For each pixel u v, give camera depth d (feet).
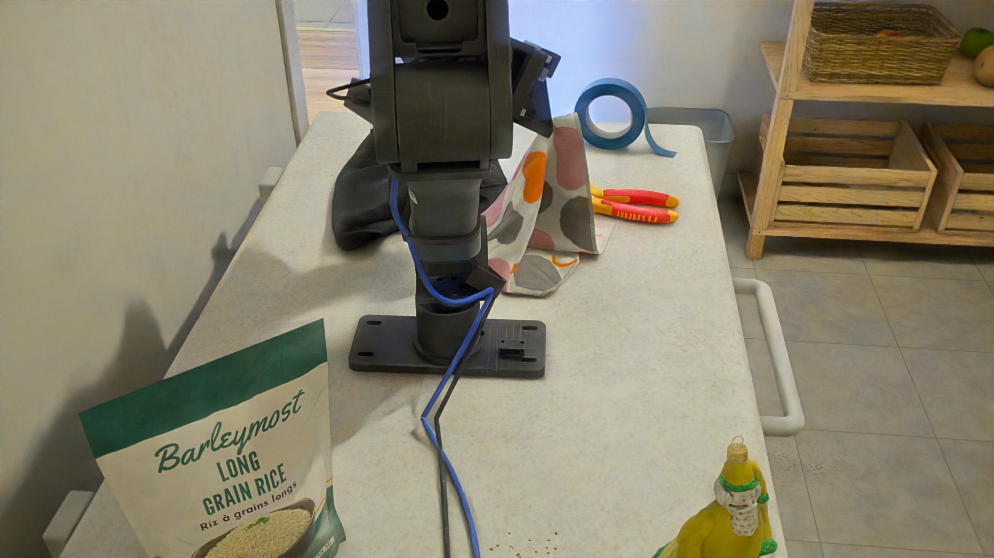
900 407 6.653
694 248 3.370
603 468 2.488
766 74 8.335
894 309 7.609
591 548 2.272
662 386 2.757
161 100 3.437
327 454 2.086
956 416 6.576
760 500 1.895
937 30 7.488
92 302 3.014
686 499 2.399
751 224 8.106
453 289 2.737
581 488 2.430
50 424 2.804
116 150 3.118
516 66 2.878
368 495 2.411
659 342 2.926
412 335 2.899
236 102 4.200
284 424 1.916
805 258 8.225
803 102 8.460
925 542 5.671
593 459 2.515
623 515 2.356
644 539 2.294
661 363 2.843
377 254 3.338
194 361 2.852
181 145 3.634
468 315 2.721
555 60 2.861
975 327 7.413
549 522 2.338
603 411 2.669
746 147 8.784
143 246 3.356
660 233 3.453
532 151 3.179
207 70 3.850
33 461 2.724
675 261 3.301
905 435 6.422
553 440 2.574
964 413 6.601
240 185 4.310
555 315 3.042
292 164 3.902
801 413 2.751
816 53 7.237
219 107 4.002
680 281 3.200
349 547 2.275
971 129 8.359
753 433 2.598
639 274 3.234
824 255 8.264
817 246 8.384
